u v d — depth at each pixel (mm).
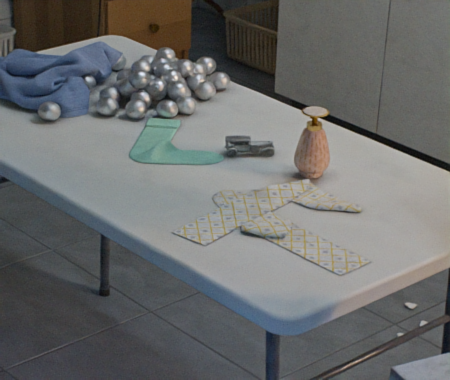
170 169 2352
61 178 2309
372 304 3245
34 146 2431
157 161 2374
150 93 2592
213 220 2171
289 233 2134
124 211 2199
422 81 3753
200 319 3165
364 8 3826
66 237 3529
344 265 2042
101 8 4311
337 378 2950
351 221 2182
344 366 2219
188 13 4536
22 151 2409
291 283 1992
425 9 3649
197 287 2030
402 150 4013
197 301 3241
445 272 3398
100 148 2429
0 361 2985
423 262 2063
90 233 3553
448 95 3697
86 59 2658
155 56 2821
